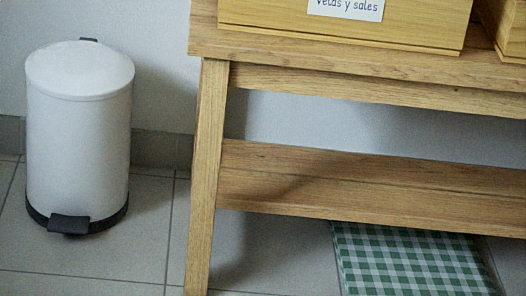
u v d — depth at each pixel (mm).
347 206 1698
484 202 1770
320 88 1489
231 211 1893
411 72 1453
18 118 1925
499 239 1938
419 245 1847
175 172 1982
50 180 1717
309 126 1965
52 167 1703
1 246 1707
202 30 1456
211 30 1461
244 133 1968
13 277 1642
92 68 1676
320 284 1739
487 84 1466
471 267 1812
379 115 1958
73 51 1714
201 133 1506
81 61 1687
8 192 1845
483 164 2020
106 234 1777
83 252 1724
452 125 1974
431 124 1972
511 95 1506
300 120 1958
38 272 1662
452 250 1849
